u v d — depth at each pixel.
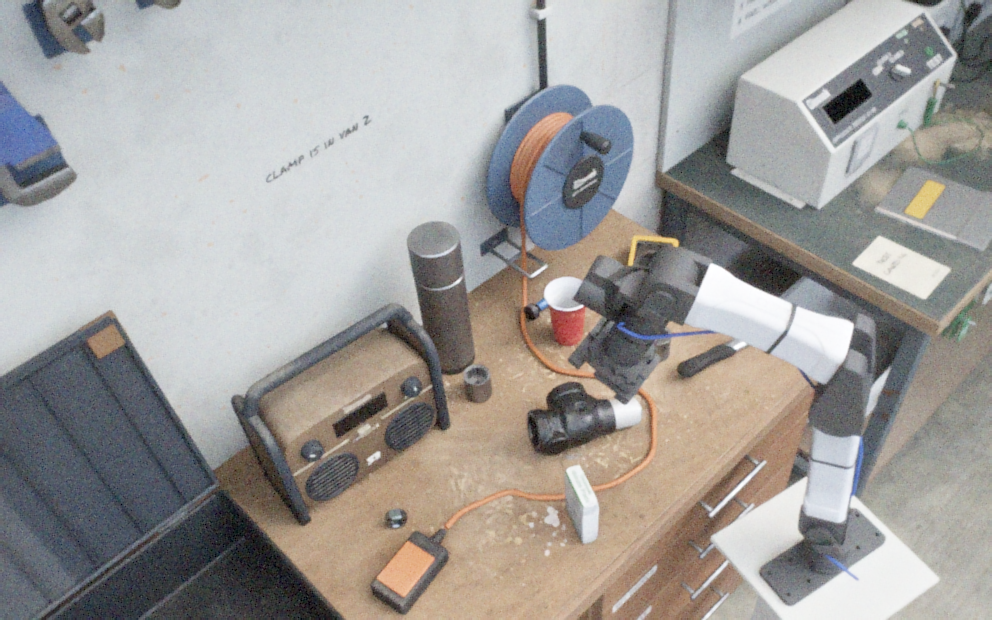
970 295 1.661
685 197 1.942
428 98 1.346
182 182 1.124
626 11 1.602
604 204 1.597
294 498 1.301
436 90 1.348
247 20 1.070
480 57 1.377
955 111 2.036
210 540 1.297
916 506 2.318
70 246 1.063
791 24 2.007
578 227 1.577
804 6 2.005
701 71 1.845
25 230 1.014
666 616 1.745
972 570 2.189
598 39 1.556
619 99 1.731
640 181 1.949
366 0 1.174
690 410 1.465
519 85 1.474
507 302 1.662
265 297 1.327
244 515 1.230
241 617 1.261
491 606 1.257
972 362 2.373
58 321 1.105
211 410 1.372
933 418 2.500
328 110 1.225
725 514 1.648
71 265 1.077
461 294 1.428
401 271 1.514
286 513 1.383
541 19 1.398
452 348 1.499
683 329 1.587
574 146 1.440
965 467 2.387
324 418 1.258
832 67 1.799
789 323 1.012
